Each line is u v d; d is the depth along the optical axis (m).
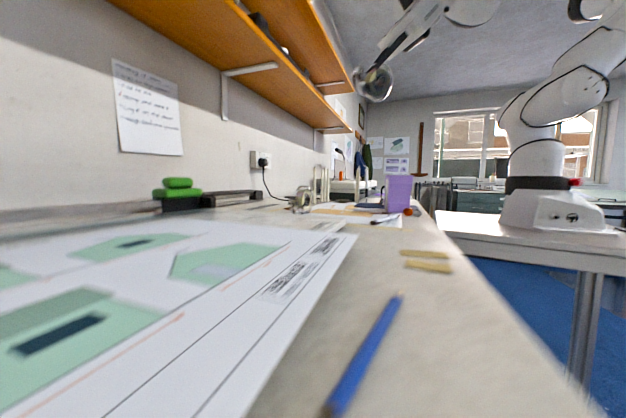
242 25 0.523
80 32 0.427
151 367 0.077
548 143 0.530
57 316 0.103
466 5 0.472
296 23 0.935
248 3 0.834
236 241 0.232
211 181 0.738
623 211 2.749
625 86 2.666
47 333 0.092
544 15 1.716
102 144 0.466
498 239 0.469
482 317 0.142
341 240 0.244
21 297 0.118
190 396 0.067
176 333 0.094
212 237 0.246
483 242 0.484
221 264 0.169
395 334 0.124
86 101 0.439
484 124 3.307
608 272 0.398
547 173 0.529
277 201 0.864
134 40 0.512
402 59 2.373
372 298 0.162
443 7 0.433
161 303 0.116
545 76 2.679
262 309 0.112
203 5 0.465
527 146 0.552
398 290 0.175
